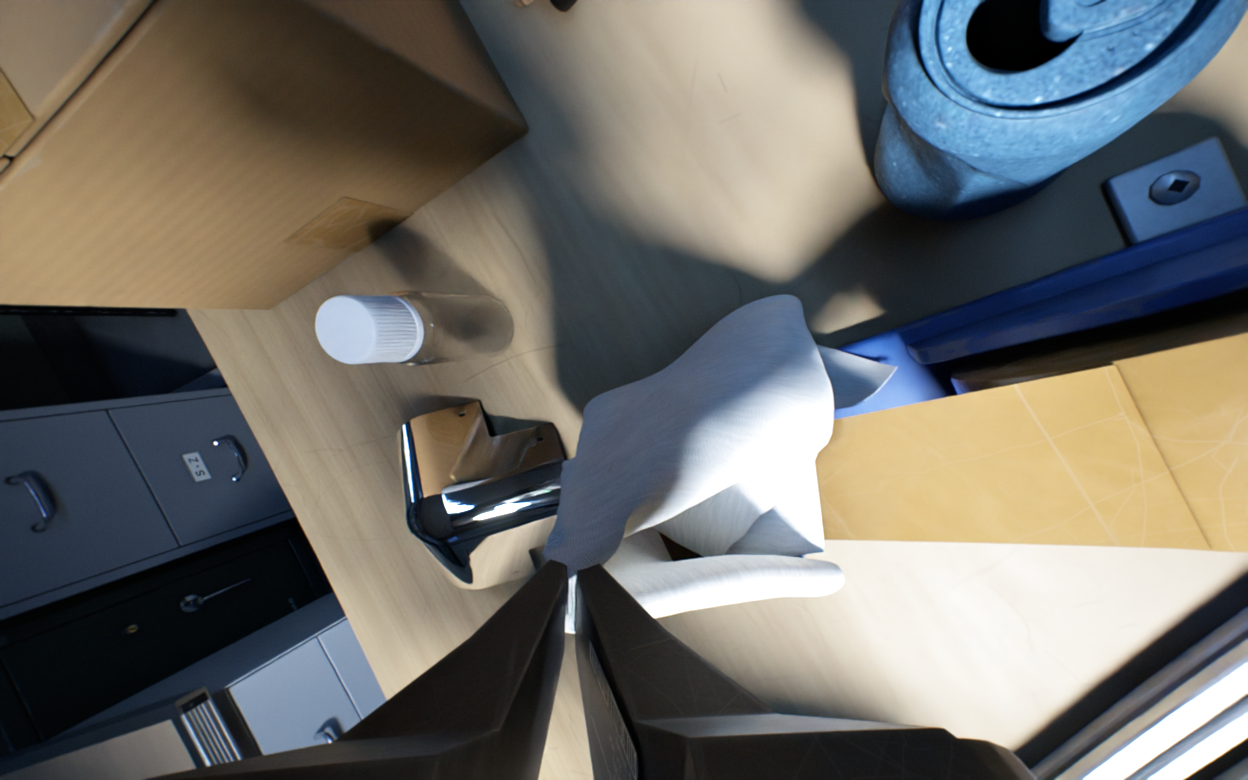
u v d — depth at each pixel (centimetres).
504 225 30.2
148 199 23.1
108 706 123.7
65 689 119.8
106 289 28.1
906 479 16.9
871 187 23.9
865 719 28.5
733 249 26.3
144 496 126.3
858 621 27.7
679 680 7.2
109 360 181.4
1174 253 20.2
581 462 16.3
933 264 23.7
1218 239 19.8
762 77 24.6
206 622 142.2
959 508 16.1
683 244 27.1
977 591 25.6
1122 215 21.1
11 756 85.5
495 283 31.0
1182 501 12.4
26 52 17.7
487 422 33.0
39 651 118.9
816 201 24.7
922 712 27.5
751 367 17.6
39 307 142.1
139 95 18.6
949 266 23.5
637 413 17.6
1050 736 25.8
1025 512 14.8
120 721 73.3
